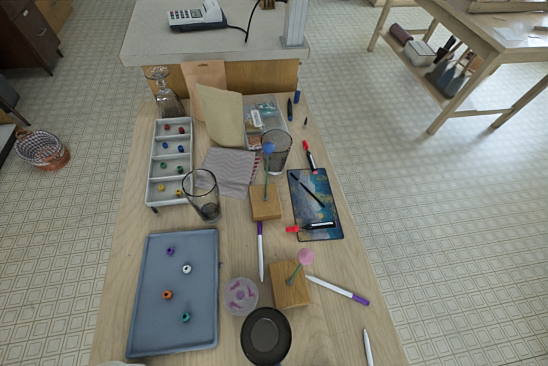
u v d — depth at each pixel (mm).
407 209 1532
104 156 1645
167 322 499
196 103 780
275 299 508
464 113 1783
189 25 843
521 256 1396
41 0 2222
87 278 1217
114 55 2317
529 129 2018
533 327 1194
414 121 2002
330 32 2790
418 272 1316
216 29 879
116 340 482
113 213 1418
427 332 1159
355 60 2481
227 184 690
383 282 1277
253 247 601
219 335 496
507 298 1264
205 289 538
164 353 466
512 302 1254
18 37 1793
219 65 705
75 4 2862
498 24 1446
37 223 1362
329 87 2204
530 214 1557
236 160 739
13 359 1028
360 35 2786
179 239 598
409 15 3156
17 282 1191
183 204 657
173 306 516
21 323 1099
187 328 495
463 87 1587
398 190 1609
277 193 652
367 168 1701
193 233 606
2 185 1484
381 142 1849
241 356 478
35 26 1908
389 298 1235
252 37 860
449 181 1673
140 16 906
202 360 472
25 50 1871
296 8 739
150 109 858
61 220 1379
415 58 2017
